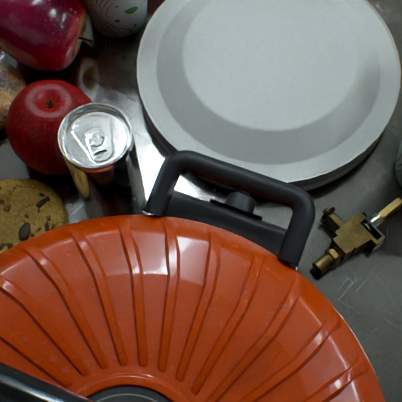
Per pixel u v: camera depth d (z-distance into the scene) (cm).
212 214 53.8
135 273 47.0
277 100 59.3
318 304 47.5
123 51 66.3
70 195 60.6
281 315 46.0
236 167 50.5
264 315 46.2
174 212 53.9
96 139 50.6
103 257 47.9
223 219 53.7
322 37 61.7
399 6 68.1
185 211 53.9
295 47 61.3
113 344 45.4
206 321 45.9
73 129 51.1
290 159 58.8
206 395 44.1
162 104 61.1
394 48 63.2
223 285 47.0
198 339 45.5
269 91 59.6
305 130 58.5
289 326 46.0
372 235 58.4
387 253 58.4
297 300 46.9
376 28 64.1
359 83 60.3
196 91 59.7
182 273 47.3
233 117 58.7
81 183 52.3
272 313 46.3
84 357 45.1
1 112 61.2
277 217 59.7
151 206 50.4
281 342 45.4
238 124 58.5
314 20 62.4
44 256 48.0
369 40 63.1
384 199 60.3
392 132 62.8
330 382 44.5
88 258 47.6
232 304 46.4
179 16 64.2
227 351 45.2
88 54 66.2
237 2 63.2
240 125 58.4
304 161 58.9
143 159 61.9
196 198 54.6
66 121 51.0
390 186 60.7
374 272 57.8
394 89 61.6
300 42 61.5
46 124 55.6
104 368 44.8
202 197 60.5
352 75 60.2
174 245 48.1
